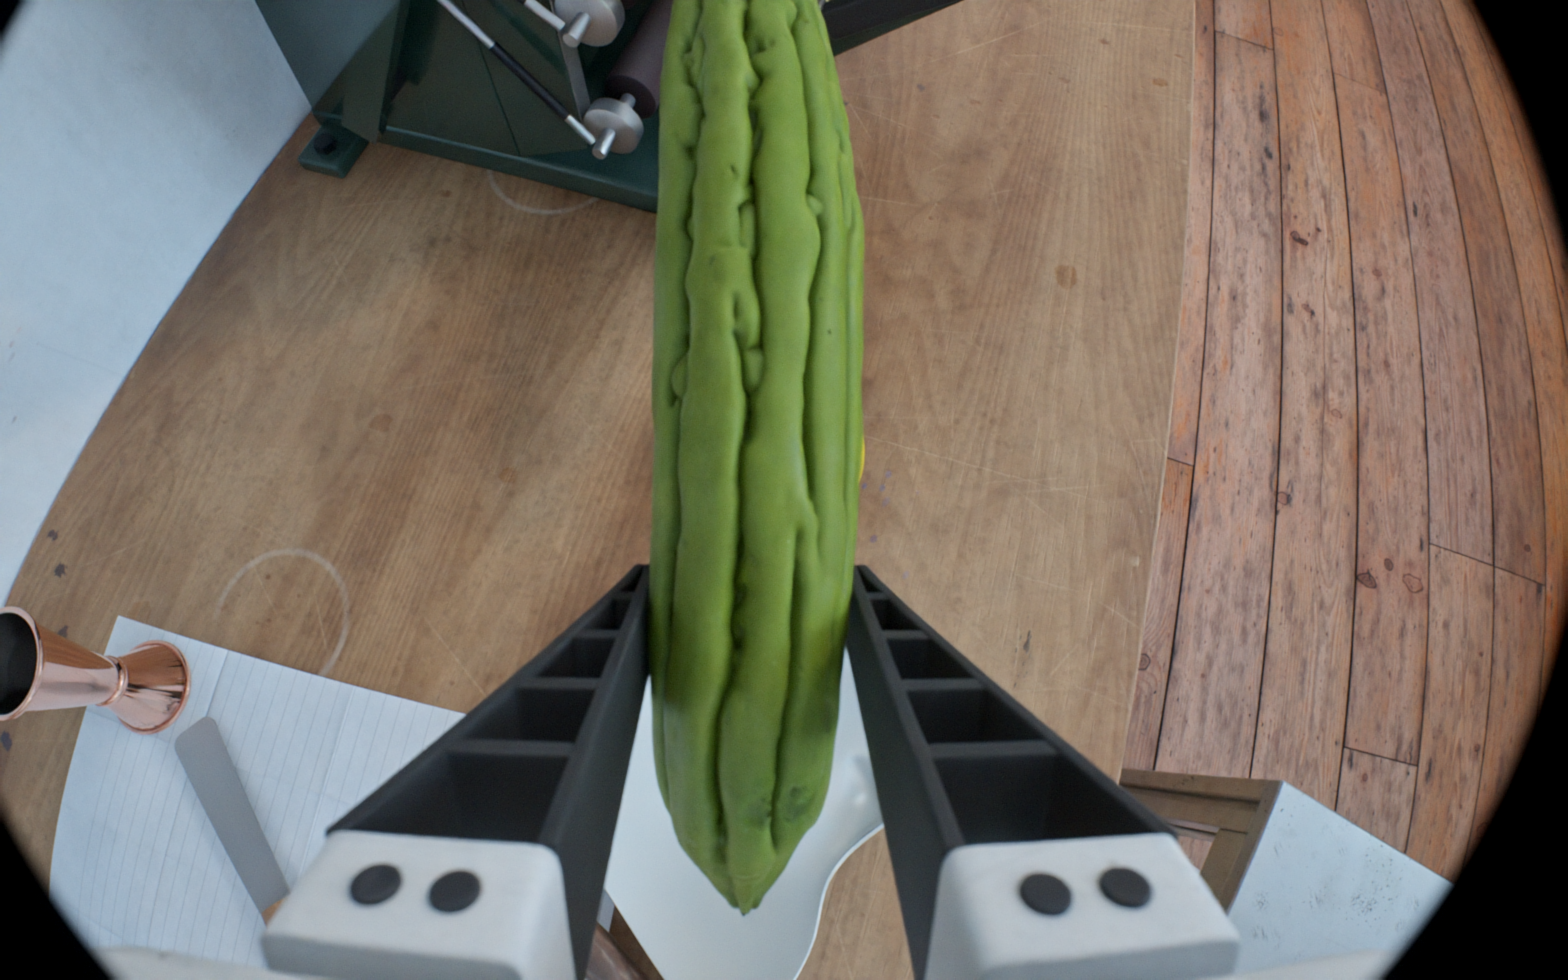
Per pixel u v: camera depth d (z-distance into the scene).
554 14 0.327
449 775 0.077
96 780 0.319
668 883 0.305
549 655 0.098
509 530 0.372
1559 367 1.315
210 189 0.430
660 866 0.307
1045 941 0.052
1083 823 0.072
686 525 0.110
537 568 0.365
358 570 0.364
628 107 0.383
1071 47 0.507
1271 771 1.039
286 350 0.412
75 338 0.368
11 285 0.320
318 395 0.401
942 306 0.423
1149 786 0.599
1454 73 1.662
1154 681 1.095
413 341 0.414
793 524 0.107
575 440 0.391
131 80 0.352
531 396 0.401
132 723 0.321
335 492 0.379
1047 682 0.344
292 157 0.469
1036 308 0.422
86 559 0.363
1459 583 1.143
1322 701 1.076
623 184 0.430
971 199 0.453
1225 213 1.441
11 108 0.287
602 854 0.081
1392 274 1.392
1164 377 0.406
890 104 0.483
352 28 0.327
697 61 0.123
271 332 0.417
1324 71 1.622
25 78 0.289
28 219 0.319
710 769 0.108
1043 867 0.059
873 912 0.306
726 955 0.284
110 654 0.344
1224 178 1.477
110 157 0.356
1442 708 1.062
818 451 0.110
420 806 0.073
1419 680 1.082
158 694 0.323
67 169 0.333
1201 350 1.317
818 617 0.108
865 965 0.298
